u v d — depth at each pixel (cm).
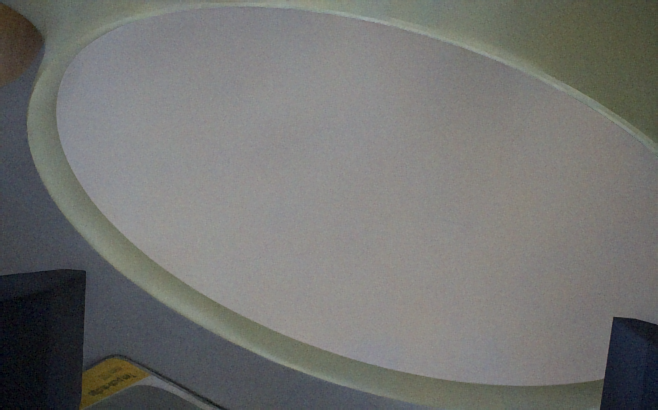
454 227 30.8
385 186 31.1
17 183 53.8
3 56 34.8
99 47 27.2
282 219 30.3
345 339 29.8
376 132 31.6
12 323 11.2
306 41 31.7
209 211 29.7
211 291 29.3
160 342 60.0
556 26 21.7
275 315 29.7
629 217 29.4
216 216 29.7
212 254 29.5
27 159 52.5
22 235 56.5
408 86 32.1
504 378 28.9
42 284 12.2
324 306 30.0
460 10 21.5
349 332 29.8
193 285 29.1
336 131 31.4
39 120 25.6
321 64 31.7
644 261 28.5
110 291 58.0
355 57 32.1
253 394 61.3
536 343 29.1
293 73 31.4
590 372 28.1
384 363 29.6
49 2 25.5
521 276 29.9
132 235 28.5
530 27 21.6
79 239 55.7
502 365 29.1
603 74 21.8
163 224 29.0
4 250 57.7
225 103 30.3
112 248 28.2
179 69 29.6
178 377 61.9
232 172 30.1
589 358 28.3
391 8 21.4
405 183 31.2
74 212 27.5
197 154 29.7
